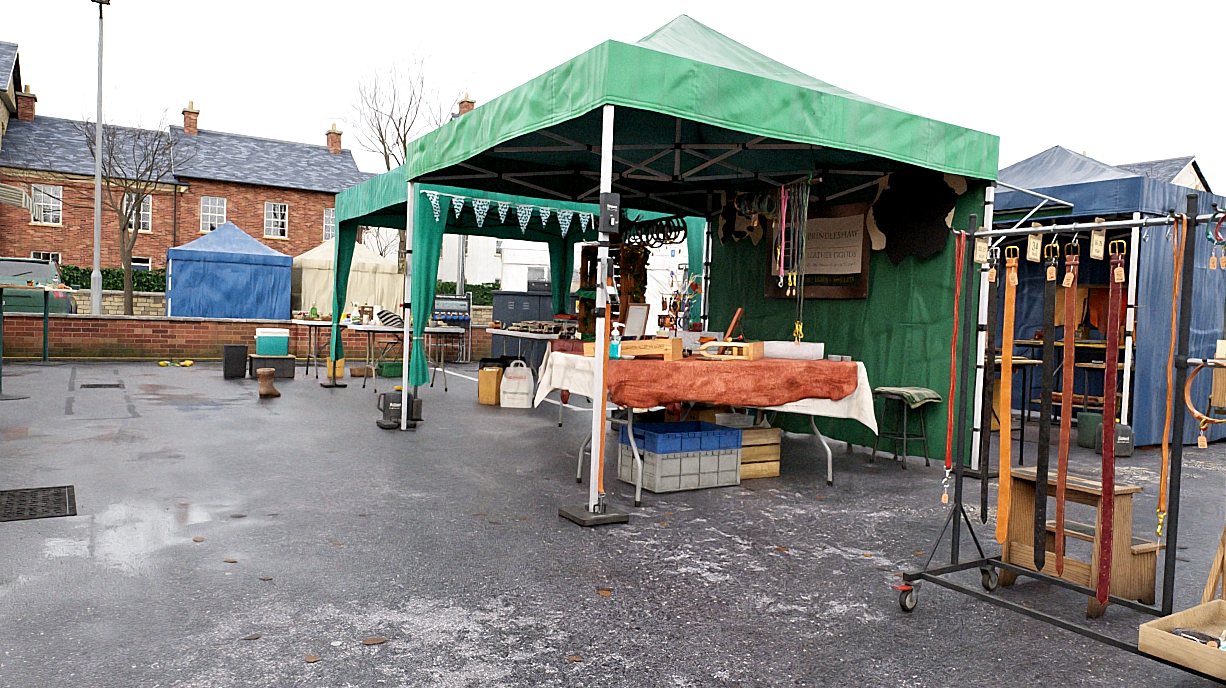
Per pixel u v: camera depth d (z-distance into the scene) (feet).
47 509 11.834
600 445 12.333
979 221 17.650
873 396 18.723
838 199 21.115
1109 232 28.122
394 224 32.047
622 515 12.330
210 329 41.727
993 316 9.077
